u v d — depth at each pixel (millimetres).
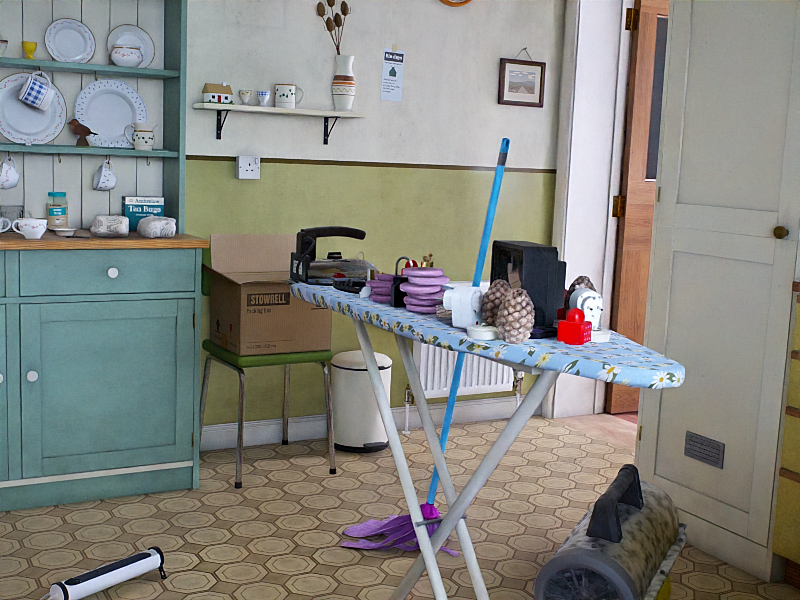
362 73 4057
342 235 2452
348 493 3518
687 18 3097
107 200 3603
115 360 3300
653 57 4584
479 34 4299
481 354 1685
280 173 3947
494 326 1757
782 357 2824
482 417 4586
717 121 3016
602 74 4515
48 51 3393
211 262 3701
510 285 1891
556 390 4652
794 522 2781
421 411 2239
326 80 3984
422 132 4232
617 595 2265
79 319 3215
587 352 1619
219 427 3965
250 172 3848
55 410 3227
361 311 1989
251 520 3219
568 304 1878
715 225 3027
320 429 4184
